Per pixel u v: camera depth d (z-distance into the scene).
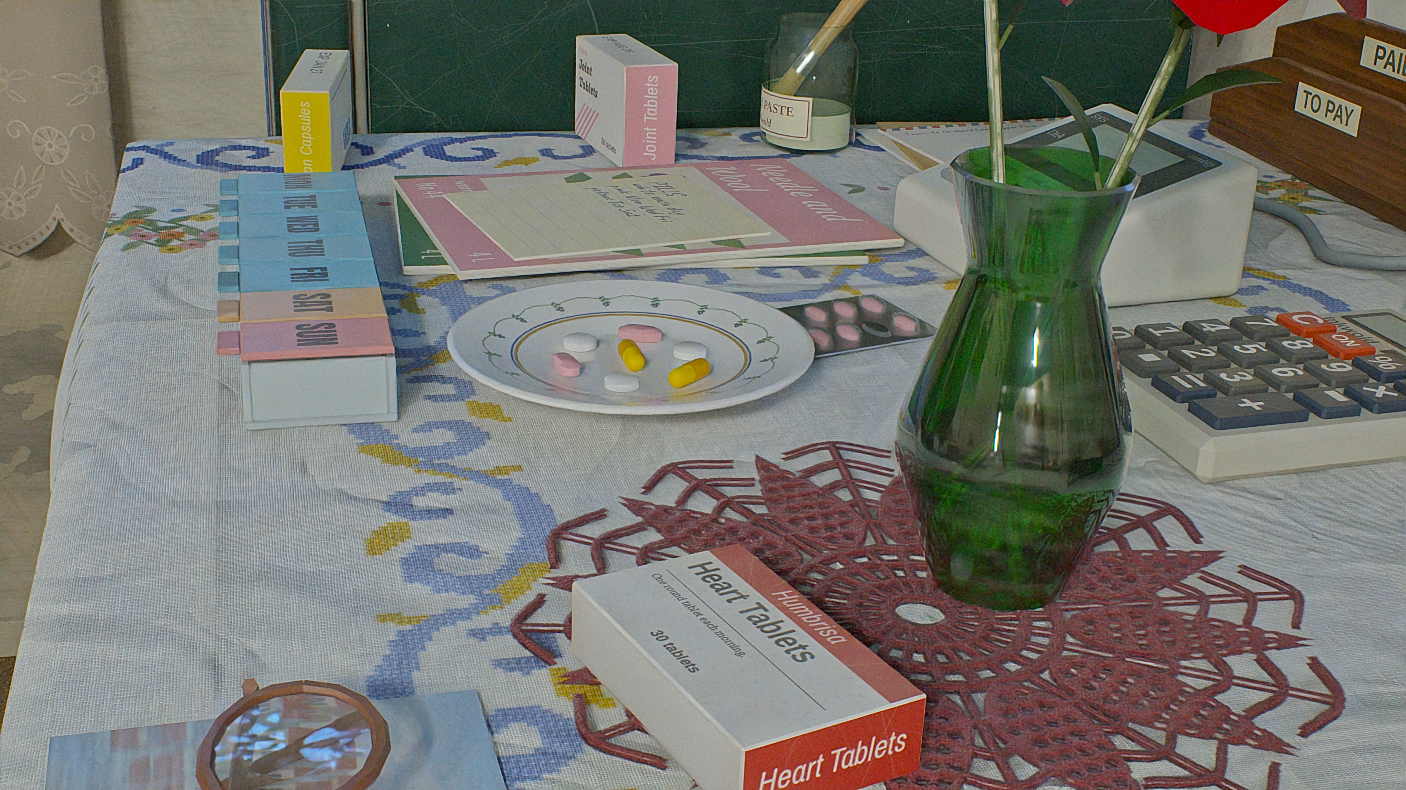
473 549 0.533
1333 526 0.572
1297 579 0.537
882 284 0.781
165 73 1.743
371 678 0.464
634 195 0.860
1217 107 1.054
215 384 0.645
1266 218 0.906
